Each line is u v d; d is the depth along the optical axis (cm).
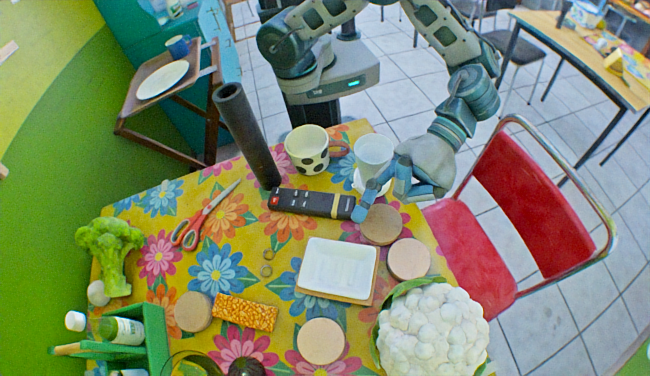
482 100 32.3
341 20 39.9
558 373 68.5
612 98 61.9
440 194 33.4
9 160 38.6
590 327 73.8
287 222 50.4
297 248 47.1
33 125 47.7
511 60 120.6
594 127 134.1
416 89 178.4
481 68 31.4
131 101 82.0
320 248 42.9
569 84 163.1
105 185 76.2
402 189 36.0
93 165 72.0
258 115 187.2
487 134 146.0
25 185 42.8
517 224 52.1
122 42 98.6
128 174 91.9
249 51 253.0
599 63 66.5
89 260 59.4
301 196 50.6
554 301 86.6
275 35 46.9
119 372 29.7
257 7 76.1
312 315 39.9
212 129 95.4
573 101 151.4
